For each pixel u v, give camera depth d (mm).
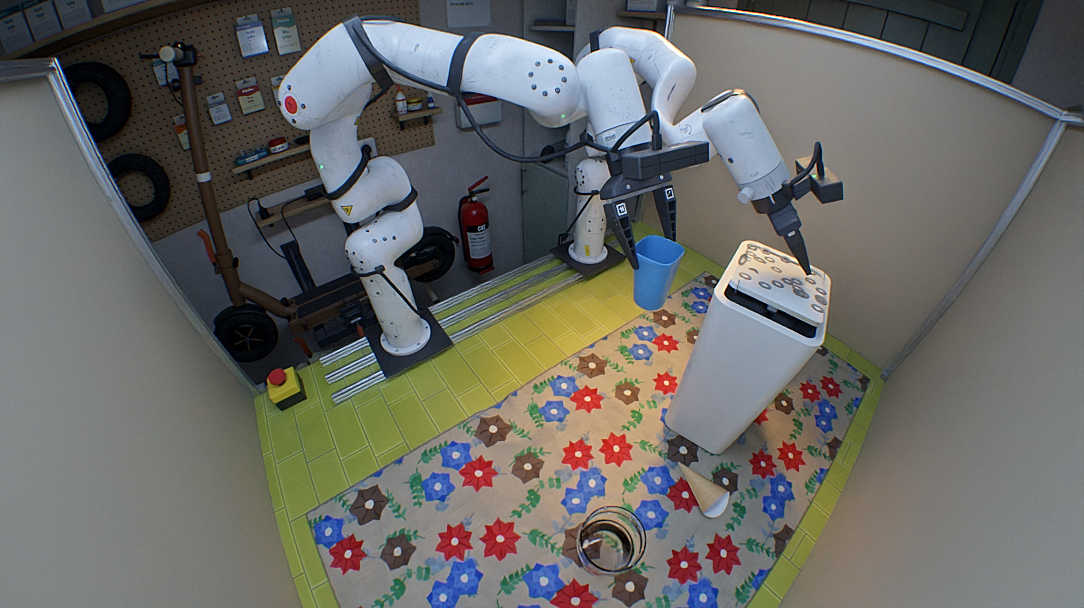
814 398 744
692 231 1185
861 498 468
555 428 696
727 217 1052
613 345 871
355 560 481
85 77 499
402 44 382
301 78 363
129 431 262
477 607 448
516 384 778
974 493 221
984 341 367
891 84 544
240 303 1038
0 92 132
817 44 628
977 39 531
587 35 1262
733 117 383
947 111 474
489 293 1009
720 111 392
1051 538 109
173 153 854
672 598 459
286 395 671
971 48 556
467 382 777
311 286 1445
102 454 208
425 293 1994
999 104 384
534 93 361
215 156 964
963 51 570
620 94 395
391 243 644
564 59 352
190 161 909
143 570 187
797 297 453
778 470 617
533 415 720
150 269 432
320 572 457
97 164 306
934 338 591
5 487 95
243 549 365
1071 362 170
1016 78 490
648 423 708
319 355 1326
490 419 706
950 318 554
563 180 1681
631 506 579
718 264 1153
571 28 1262
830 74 639
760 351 465
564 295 1010
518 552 518
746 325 460
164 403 354
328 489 569
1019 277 334
